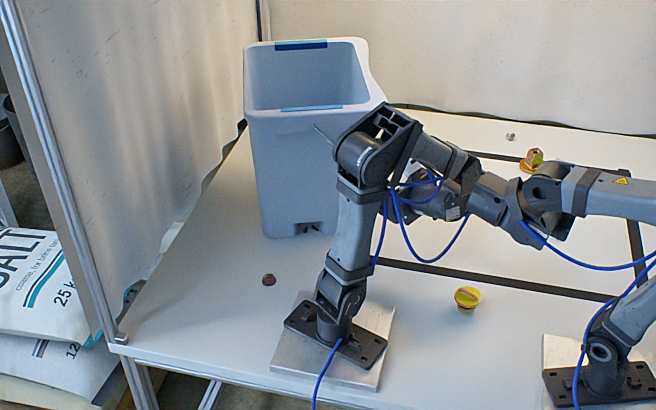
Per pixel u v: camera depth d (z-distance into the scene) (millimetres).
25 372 1743
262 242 1477
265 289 1365
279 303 1334
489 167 1685
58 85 1034
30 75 905
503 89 1825
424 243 1466
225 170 1693
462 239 1474
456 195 1212
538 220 1026
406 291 1354
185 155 1506
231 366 1215
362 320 1273
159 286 1376
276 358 1205
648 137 1954
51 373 1720
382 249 1453
